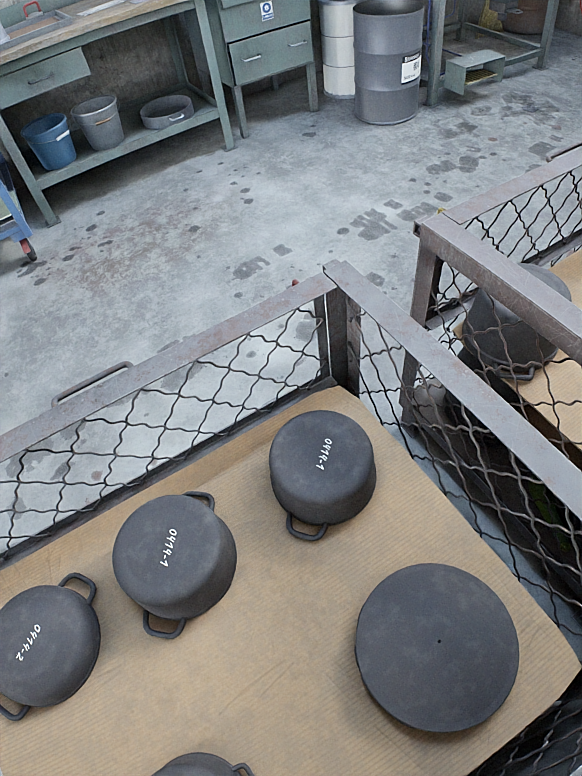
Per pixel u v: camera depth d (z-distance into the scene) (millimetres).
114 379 751
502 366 918
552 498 1108
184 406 1629
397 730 633
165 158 2728
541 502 1111
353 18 2353
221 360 1736
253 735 649
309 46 2550
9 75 1877
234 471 914
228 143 2666
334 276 838
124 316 1939
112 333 1887
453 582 704
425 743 618
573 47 3255
